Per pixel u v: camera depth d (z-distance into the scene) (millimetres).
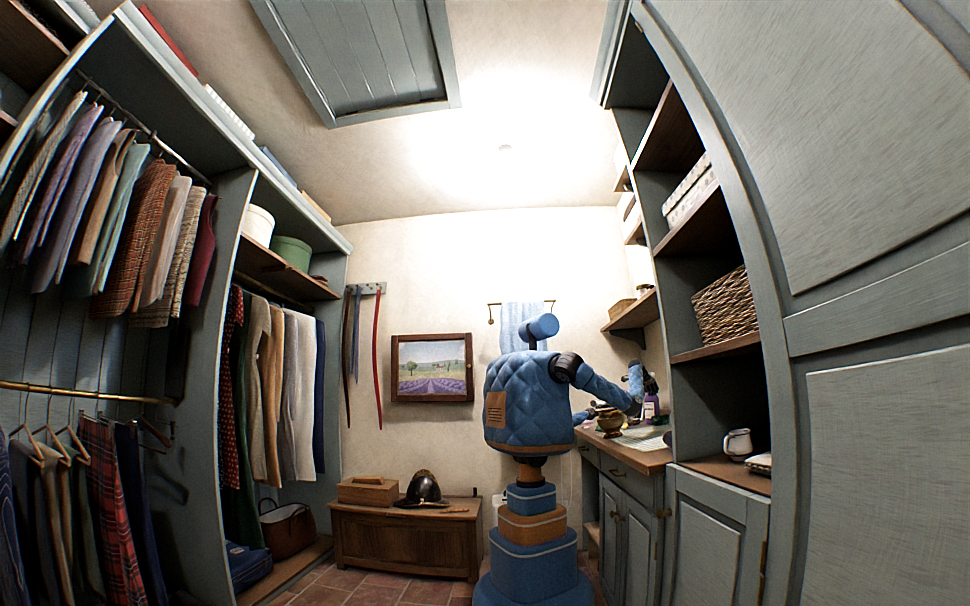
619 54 879
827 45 213
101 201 600
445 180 2106
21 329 492
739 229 490
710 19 417
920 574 99
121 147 710
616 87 1021
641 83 989
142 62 647
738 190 476
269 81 1157
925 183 146
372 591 1305
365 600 1210
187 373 1081
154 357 1112
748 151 432
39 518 313
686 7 471
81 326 764
